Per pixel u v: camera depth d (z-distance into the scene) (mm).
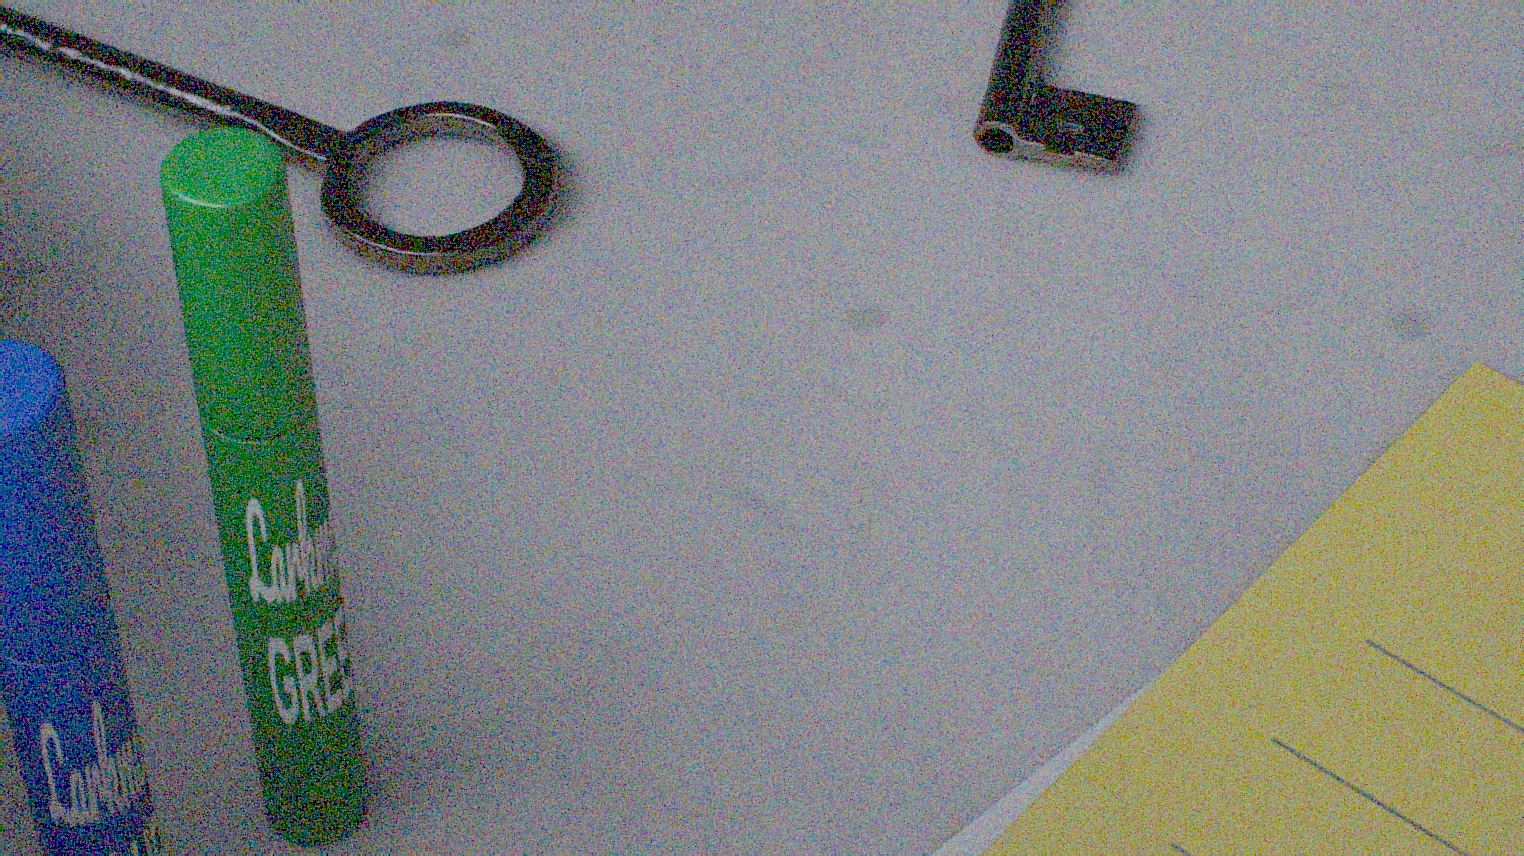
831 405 591
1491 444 582
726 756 535
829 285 614
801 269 617
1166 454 583
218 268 432
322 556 478
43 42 649
